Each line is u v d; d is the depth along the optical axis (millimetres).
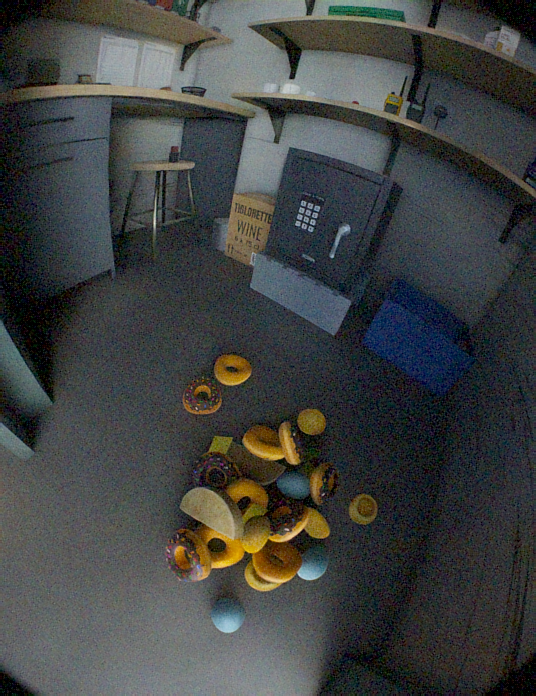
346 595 322
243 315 881
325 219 713
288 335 852
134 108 631
